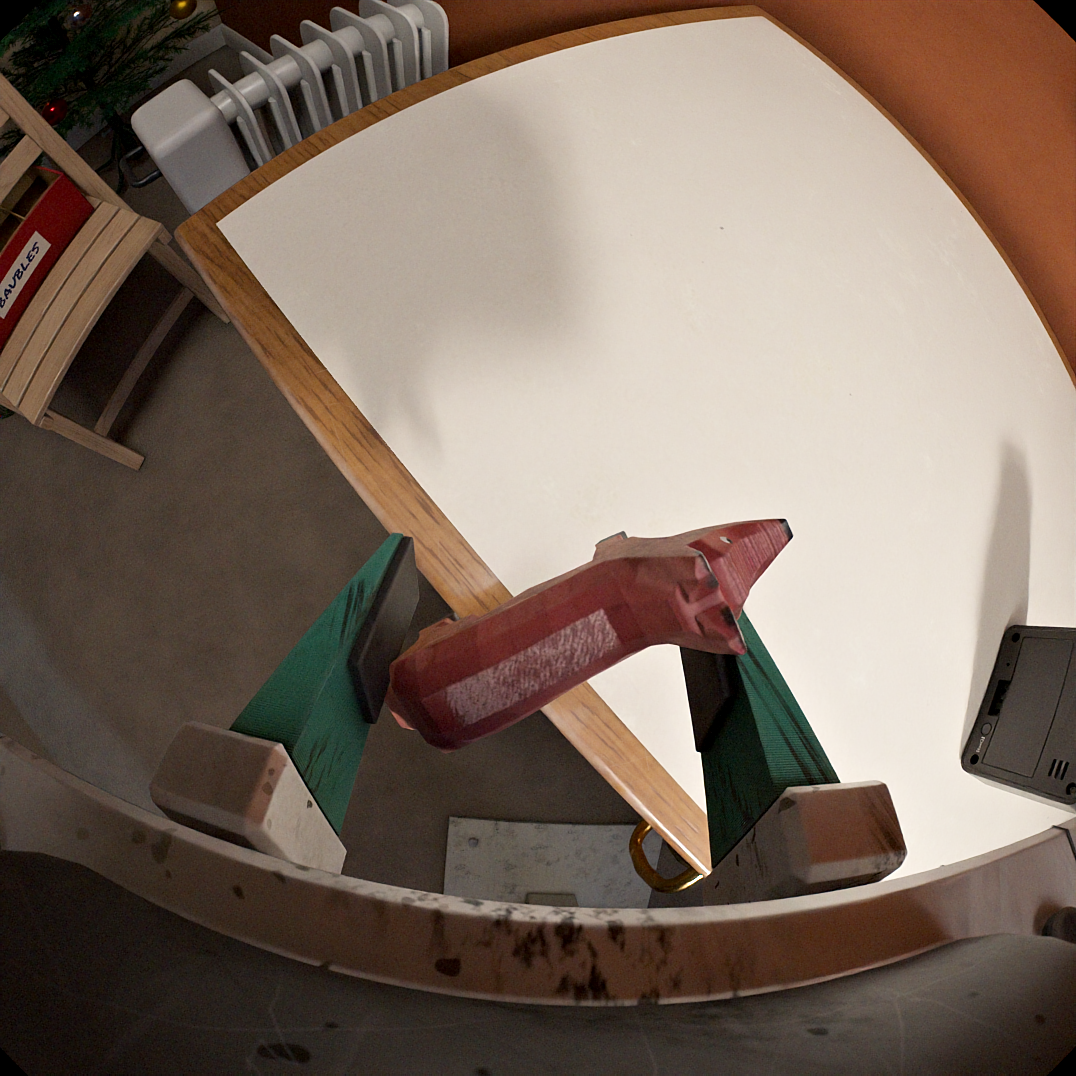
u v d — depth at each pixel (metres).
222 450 0.914
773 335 0.187
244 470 0.918
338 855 0.063
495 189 0.177
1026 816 0.196
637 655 0.171
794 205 0.195
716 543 0.069
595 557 0.090
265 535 0.916
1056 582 0.206
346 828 0.895
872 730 0.182
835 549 0.184
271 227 0.165
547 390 0.173
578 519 0.172
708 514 0.178
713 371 0.182
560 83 0.186
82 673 0.836
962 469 0.197
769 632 0.178
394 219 0.171
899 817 0.182
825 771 0.054
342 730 0.069
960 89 0.168
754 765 0.059
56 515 0.848
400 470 0.167
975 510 0.197
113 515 0.872
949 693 0.189
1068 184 0.148
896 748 0.183
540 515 0.170
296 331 0.165
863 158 0.208
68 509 0.855
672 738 0.171
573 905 0.881
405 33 0.405
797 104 0.206
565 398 0.174
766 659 0.072
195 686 0.876
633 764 0.170
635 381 0.178
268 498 0.921
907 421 0.194
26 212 0.423
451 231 0.173
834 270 0.195
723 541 0.070
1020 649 0.181
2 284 0.388
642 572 0.072
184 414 0.907
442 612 0.949
